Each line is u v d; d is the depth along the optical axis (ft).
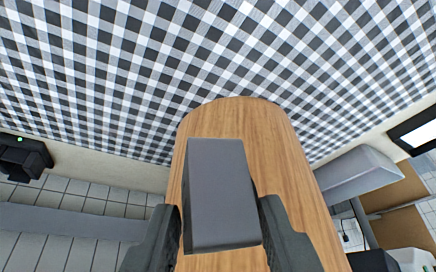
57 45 0.566
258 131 0.706
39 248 1.149
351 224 3.544
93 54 0.615
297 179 0.601
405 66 0.724
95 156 1.221
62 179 1.501
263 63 0.712
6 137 0.920
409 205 2.040
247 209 0.214
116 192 1.715
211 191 0.218
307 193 0.578
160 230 0.230
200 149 0.252
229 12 0.545
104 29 0.548
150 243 0.208
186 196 0.257
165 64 0.688
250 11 0.544
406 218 2.021
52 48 0.572
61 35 0.540
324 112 0.974
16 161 0.933
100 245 1.384
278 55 0.683
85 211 1.468
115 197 1.683
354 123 1.078
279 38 0.625
